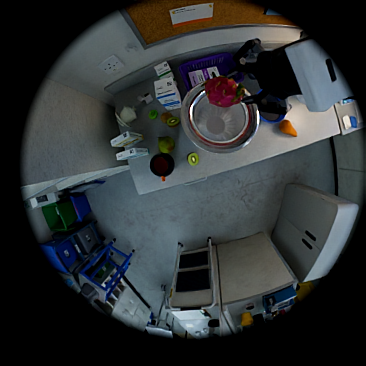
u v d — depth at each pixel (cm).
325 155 143.0
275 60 12.6
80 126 48.7
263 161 151.8
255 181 154.7
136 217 170.4
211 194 159.9
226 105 27.6
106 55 36.8
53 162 32.4
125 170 153.3
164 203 165.2
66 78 35.8
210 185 159.0
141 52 43.7
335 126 56.6
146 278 182.7
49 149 31.2
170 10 25.9
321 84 7.0
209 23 34.9
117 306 125.7
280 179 152.0
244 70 19.7
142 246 174.9
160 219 167.8
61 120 37.6
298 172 149.2
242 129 39.1
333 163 142.5
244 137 37.8
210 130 56.1
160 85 45.9
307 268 75.5
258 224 159.2
